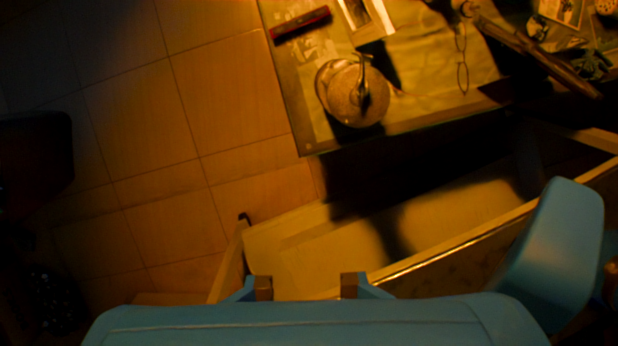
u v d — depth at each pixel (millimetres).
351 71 452
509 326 148
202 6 1403
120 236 1635
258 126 1517
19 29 1407
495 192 1245
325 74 566
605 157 1542
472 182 1236
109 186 1579
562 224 199
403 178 1338
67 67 1453
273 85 1479
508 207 1258
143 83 1474
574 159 1545
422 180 1339
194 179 1570
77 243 1647
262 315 59
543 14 670
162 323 59
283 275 1430
